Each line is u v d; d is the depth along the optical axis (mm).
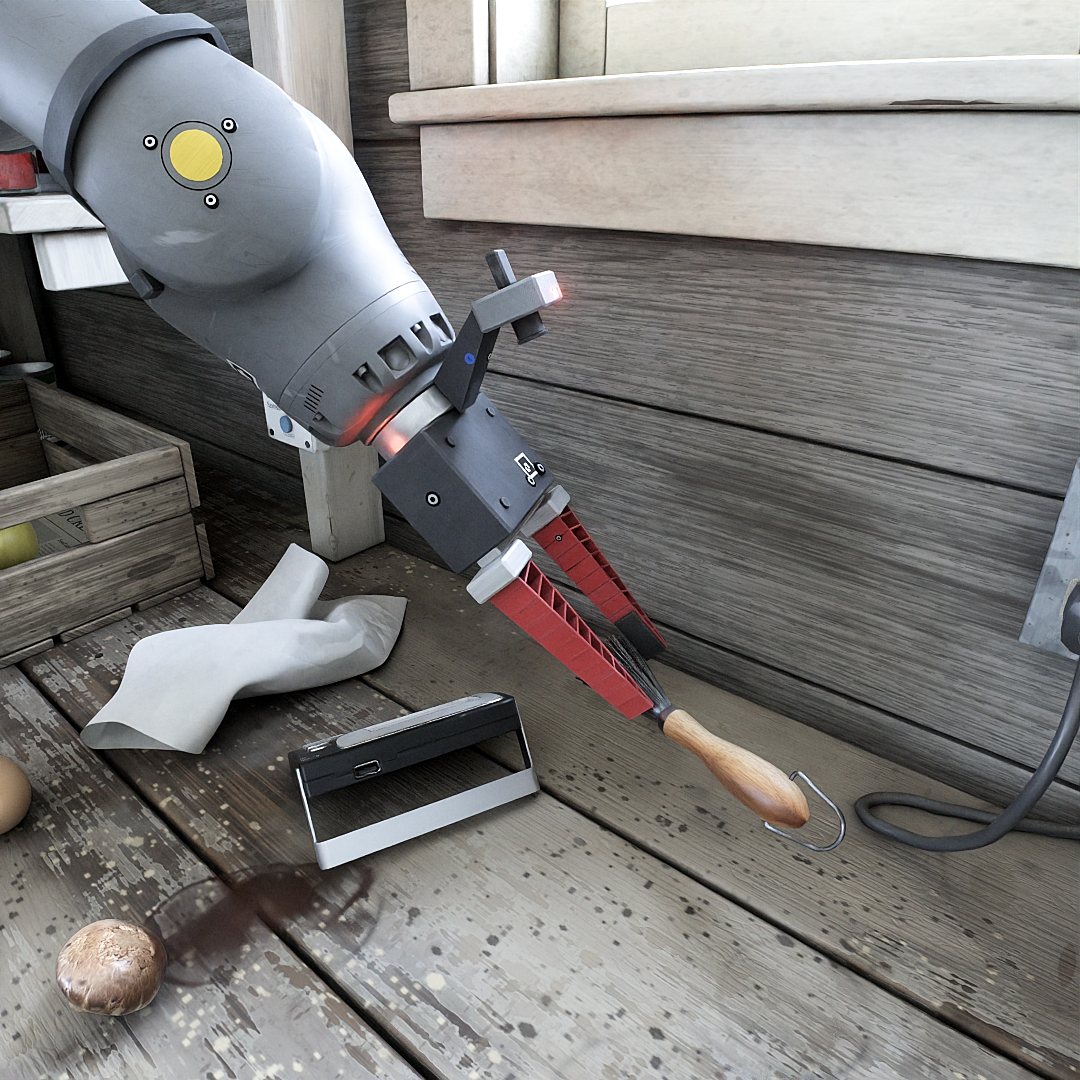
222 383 935
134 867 404
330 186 341
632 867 411
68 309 1171
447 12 525
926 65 353
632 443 574
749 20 484
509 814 445
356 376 369
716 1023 333
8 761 415
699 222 467
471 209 576
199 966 353
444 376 392
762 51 486
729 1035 328
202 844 421
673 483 563
